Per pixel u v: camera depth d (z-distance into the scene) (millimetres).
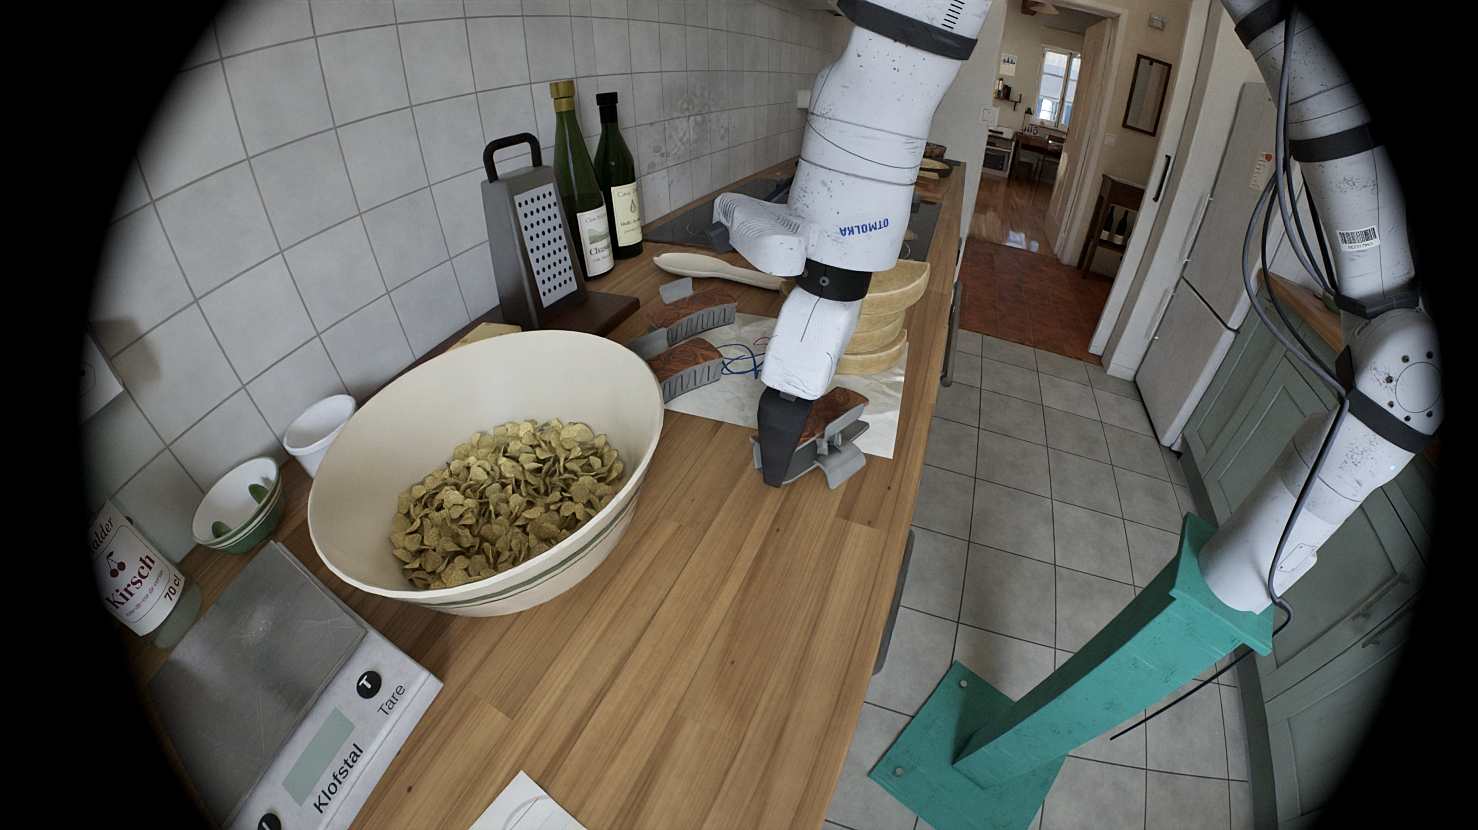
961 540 1418
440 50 402
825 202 241
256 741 158
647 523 349
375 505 281
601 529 239
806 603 300
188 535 277
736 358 521
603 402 372
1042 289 2997
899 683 1080
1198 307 1527
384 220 428
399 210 442
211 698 166
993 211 4642
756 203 266
